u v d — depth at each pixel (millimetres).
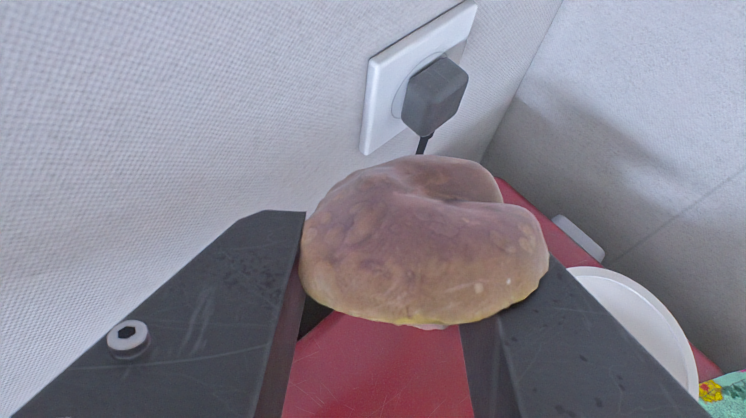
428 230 90
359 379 344
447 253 87
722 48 337
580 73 438
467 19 280
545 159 537
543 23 414
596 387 76
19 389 234
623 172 467
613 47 400
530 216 101
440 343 362
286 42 196
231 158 226
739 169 378
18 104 133
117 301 242
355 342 357
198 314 83
